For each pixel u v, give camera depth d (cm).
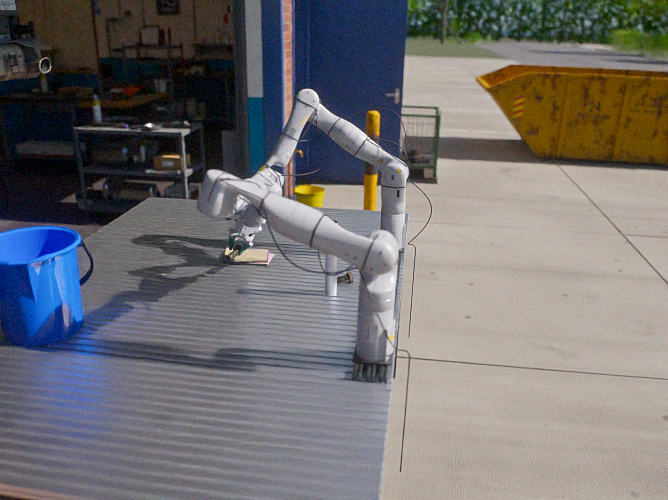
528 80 761.7
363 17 596.3
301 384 143.5
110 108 648.3
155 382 143.0
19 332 155.0
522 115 779.2
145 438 123.8
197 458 119.5
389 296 143.3
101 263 211.4
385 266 137.3
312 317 176.8
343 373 148.4
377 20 595.5
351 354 156.9
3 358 151.1
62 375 144.8
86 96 672.5
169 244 230.6
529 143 791.5
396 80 615.1
